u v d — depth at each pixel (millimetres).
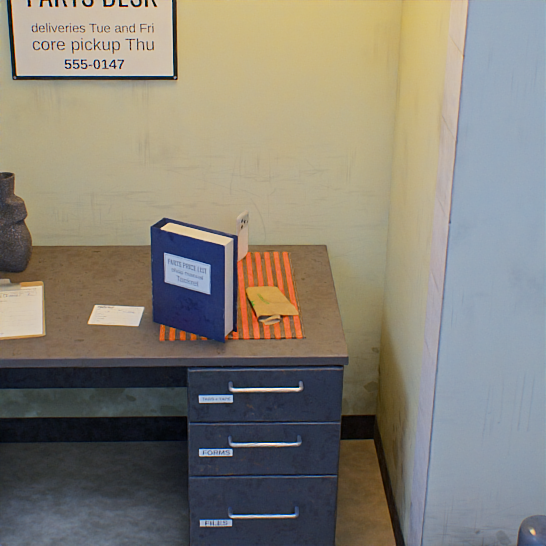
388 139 3697
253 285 3548
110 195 3744
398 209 3606
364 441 4136
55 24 3502
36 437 4099
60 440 4107
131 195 3747
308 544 3450
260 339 3274
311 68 3596
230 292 3236
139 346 3233
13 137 3655
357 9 3526
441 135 2932
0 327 3308
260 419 3269
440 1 2940
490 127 2727
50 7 3481
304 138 3687
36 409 4058
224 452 3309
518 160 2763
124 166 3706
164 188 3740
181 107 3633
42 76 3566
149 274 3613
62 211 3761
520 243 2850
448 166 2847
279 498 3380
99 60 3551
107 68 3562
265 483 3357
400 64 3560
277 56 3577
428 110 3106
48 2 3475
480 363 2984
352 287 3905
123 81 3594
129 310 3410
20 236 3561
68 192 3736
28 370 3924
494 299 2910
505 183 2785
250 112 3647
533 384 3014
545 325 2945
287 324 3341
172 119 3648
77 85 3594
